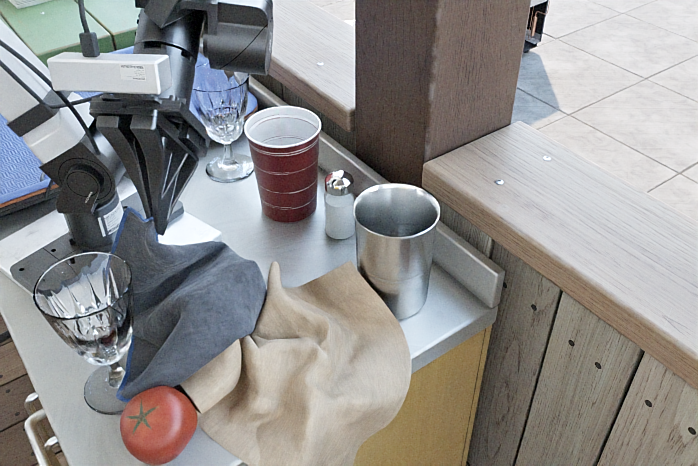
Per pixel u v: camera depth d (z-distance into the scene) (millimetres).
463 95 749
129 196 851
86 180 692
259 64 615
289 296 658
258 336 661
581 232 671
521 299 746
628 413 675
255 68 620
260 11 594
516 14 730
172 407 571
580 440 756
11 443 1634
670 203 2313
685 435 624
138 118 556
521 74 3029
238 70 628
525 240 671
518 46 761
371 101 817
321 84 907
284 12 1090
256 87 1007
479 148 786
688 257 642
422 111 741
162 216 625
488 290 719
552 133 2656
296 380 613
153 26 599
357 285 698
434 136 757
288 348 622
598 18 3480
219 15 598
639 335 595
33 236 809
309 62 956
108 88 523
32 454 1611
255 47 605
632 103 2825
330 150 889
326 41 1007
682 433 626
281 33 1030
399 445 786
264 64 615
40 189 841
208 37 602
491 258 771
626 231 672
